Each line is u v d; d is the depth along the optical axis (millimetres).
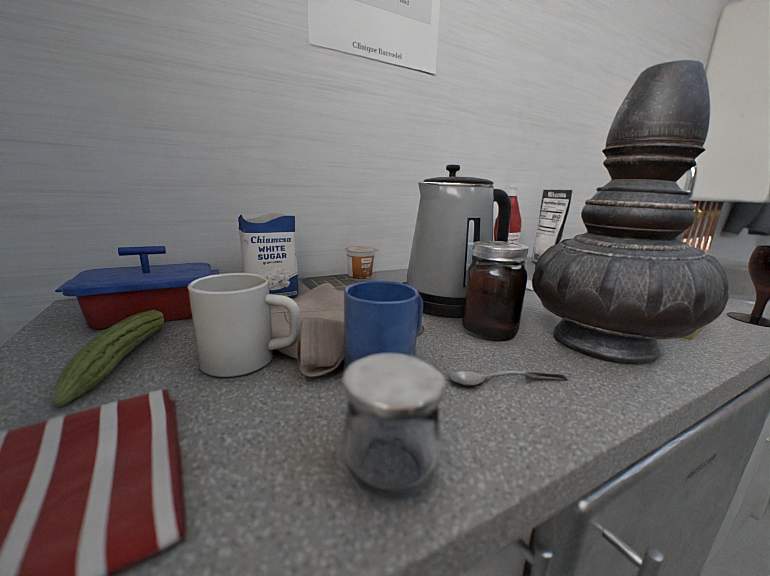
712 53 1271
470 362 407
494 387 357
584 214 433
